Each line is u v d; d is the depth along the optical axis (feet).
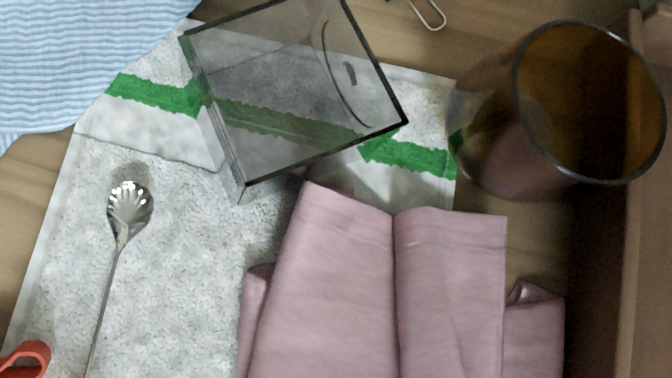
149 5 1.182
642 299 0.936
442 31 1.189
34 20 1.205
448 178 1.058
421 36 1.188
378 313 0.952
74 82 1.144
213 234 1.048
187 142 1.120
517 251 1.008
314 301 0.953
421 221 0.972
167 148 1.117
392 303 0.967
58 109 1.133
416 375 0.867
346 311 0.944
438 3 1.215
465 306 0.949
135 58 1.167
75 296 1.018
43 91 1.159
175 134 1.127
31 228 1.084
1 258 1.064
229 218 1.058
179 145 1.118
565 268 0.988
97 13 1.185
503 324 0.928
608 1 1.189
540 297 0.964
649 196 1.007
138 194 1.069
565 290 0.973
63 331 0.995
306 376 0.909
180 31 1.213
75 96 1.135
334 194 1.007
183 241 1.046
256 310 0.961
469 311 0.946
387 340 0.935
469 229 0.998
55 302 1.016
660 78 1.094
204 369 0.957
